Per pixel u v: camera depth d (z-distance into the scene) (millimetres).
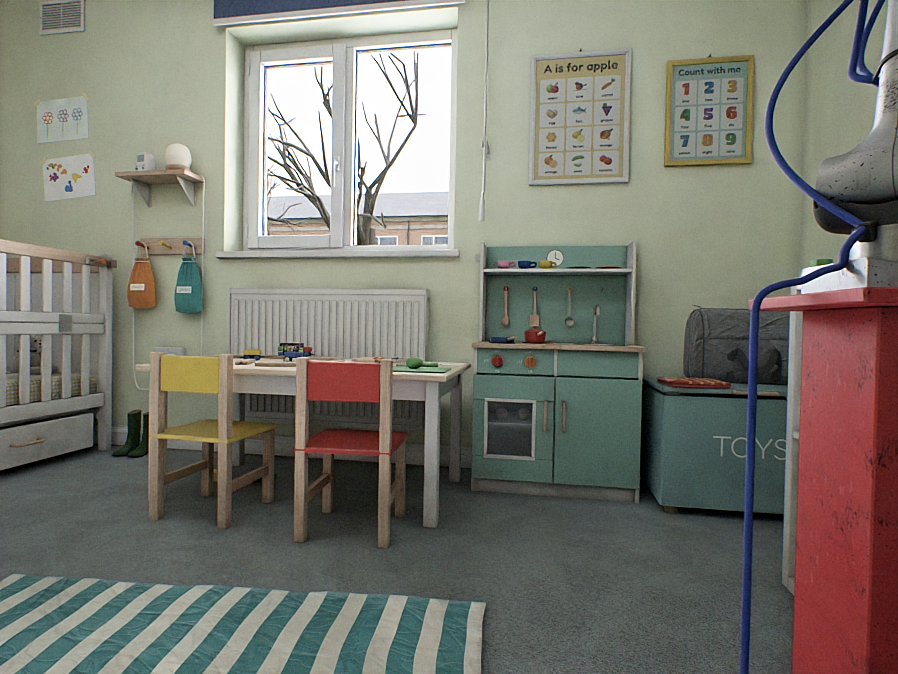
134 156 2519
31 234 2629
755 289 2041
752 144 2036
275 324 2290
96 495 1809
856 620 431
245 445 2421
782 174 2018
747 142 2025
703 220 2071
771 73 2020
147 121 2504
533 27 2177
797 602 512
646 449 1956
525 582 1244
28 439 2064
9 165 2646
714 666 943
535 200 2186
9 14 2633
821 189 482
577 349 1836
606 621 1083
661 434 1732
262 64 2554
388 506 1418
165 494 1764
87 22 2554
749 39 2032
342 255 2308
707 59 2044
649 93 2100
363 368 1425
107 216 2550
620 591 1209
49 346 2148
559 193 2168
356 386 1427
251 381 1680
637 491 1826
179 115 2473
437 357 2270
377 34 2452
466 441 2252
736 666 944
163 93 2486
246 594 1142
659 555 1408
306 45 2514
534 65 2162
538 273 2106
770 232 2029
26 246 2037
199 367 1550
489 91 2213
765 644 1013
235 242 2533
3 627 1011
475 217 2231
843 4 524
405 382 1589
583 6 2140
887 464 416
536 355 1881
